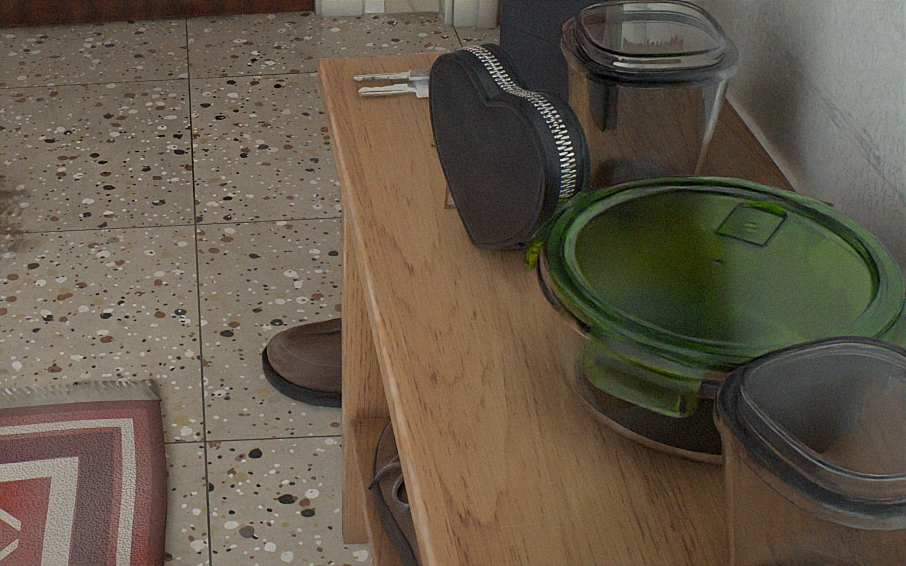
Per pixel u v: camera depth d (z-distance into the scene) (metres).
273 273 1.713
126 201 1.876
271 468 1.419
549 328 0.836
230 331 1.618
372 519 1.154
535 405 0.777
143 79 2.182
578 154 0.815
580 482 0.724
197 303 1.669
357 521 1.311
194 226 1.814
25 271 1.748
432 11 2.327
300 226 1.798
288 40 2.270
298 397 1.491
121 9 2.344
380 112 1.077
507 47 1.076
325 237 1.773
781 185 0.954
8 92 2.171
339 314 1.634
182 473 1.421
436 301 0.865
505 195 0.853
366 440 1.236
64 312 1.670
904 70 0.836
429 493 0.724
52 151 2.004
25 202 1.889
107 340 1.618
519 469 0.735
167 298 1.681
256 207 1.844
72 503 1.379
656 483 0.720
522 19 1.058
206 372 1.557
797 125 0.990
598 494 0.716
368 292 0.884
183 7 2.342
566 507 0.710
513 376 0.800
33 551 1.329
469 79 0.863
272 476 1.409
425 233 0.931
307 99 2.093
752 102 1.068
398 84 1.104
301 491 1.389
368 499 1.174
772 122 1.033
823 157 0.951
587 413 0.769
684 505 0.706
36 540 1.341
